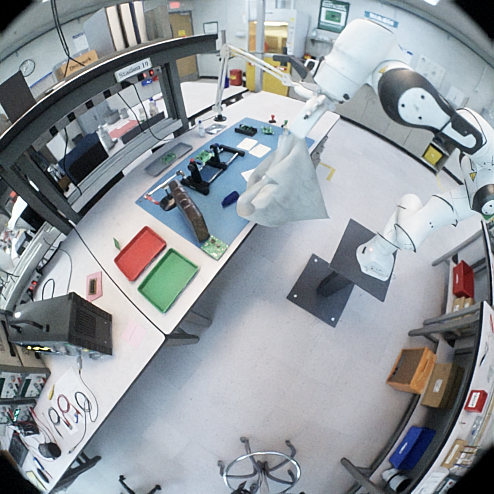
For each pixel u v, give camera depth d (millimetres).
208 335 1253
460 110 152
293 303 1356
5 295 453
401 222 512
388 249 643
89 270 625
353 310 1306
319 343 1206
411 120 176
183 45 420
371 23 109
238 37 2624
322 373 1098
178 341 821
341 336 1218
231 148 897
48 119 254
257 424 934
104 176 767
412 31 838
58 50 949
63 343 310
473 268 1074
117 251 665
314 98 281
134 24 419
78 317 379
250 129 1001
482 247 960
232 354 1191
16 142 200
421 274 1405
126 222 730
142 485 527
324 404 979
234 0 1753
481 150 149
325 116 1180
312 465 707
